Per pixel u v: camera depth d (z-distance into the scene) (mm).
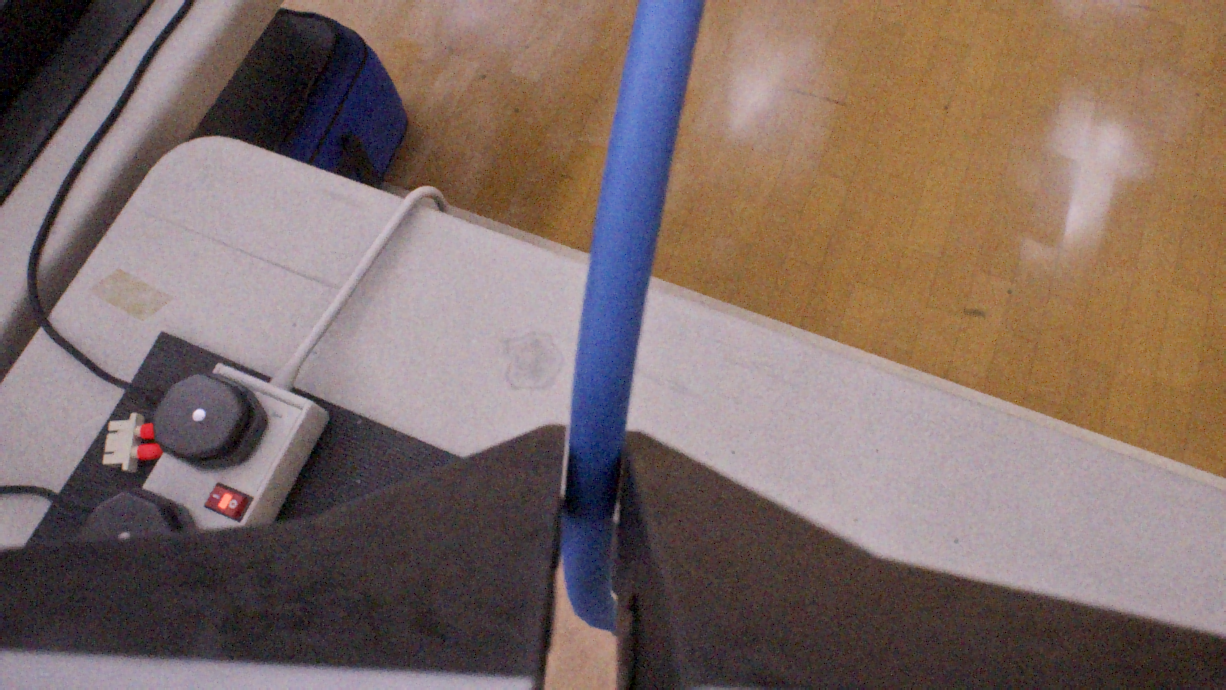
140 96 576
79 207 546
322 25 1224
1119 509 452
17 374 503
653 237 77
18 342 532
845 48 1478
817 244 1338
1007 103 1424
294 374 474
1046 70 1447
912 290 1303
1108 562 442
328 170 1209
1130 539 446
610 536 96
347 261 524
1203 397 1224
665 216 1366
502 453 79
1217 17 1476
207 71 604
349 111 1220
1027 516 452
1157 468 461
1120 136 1393
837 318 1290
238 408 427
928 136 1405
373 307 511
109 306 518
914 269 1316
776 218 1357
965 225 1341
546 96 1462
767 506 68
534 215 1375
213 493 430
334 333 506
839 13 1507
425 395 489
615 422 83
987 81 1442
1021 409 1226
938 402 477
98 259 530
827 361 489
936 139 1403
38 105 571
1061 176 1368
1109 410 1222
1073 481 458
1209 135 1388
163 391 444
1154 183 1358
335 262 524
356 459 472
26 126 565
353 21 1538
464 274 517
